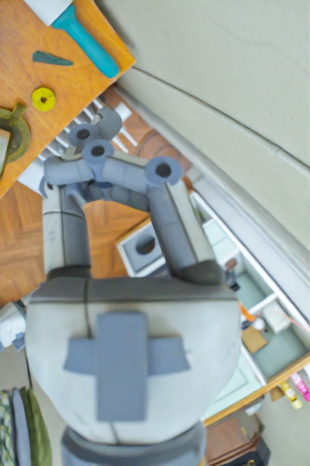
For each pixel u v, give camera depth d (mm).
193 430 79
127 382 60
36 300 89
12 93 327
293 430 1920
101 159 112
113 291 87
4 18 259
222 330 84
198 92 329
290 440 1896
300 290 1248
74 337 78
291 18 109
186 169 1793
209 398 82
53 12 247
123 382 60
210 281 92
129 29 342
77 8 285
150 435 68
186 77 320
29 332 88
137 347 64
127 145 1463
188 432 76
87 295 87
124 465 62
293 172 260
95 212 1721
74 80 356
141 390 60
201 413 79
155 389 72
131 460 64
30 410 1397
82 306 83
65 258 103
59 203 112
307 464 1763
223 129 363
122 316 67
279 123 210
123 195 133
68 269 103
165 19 226
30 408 1410
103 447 66
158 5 211
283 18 114
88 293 87
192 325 81
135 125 1392
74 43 317
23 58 301
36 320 85
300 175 249
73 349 75
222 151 467
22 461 1120
